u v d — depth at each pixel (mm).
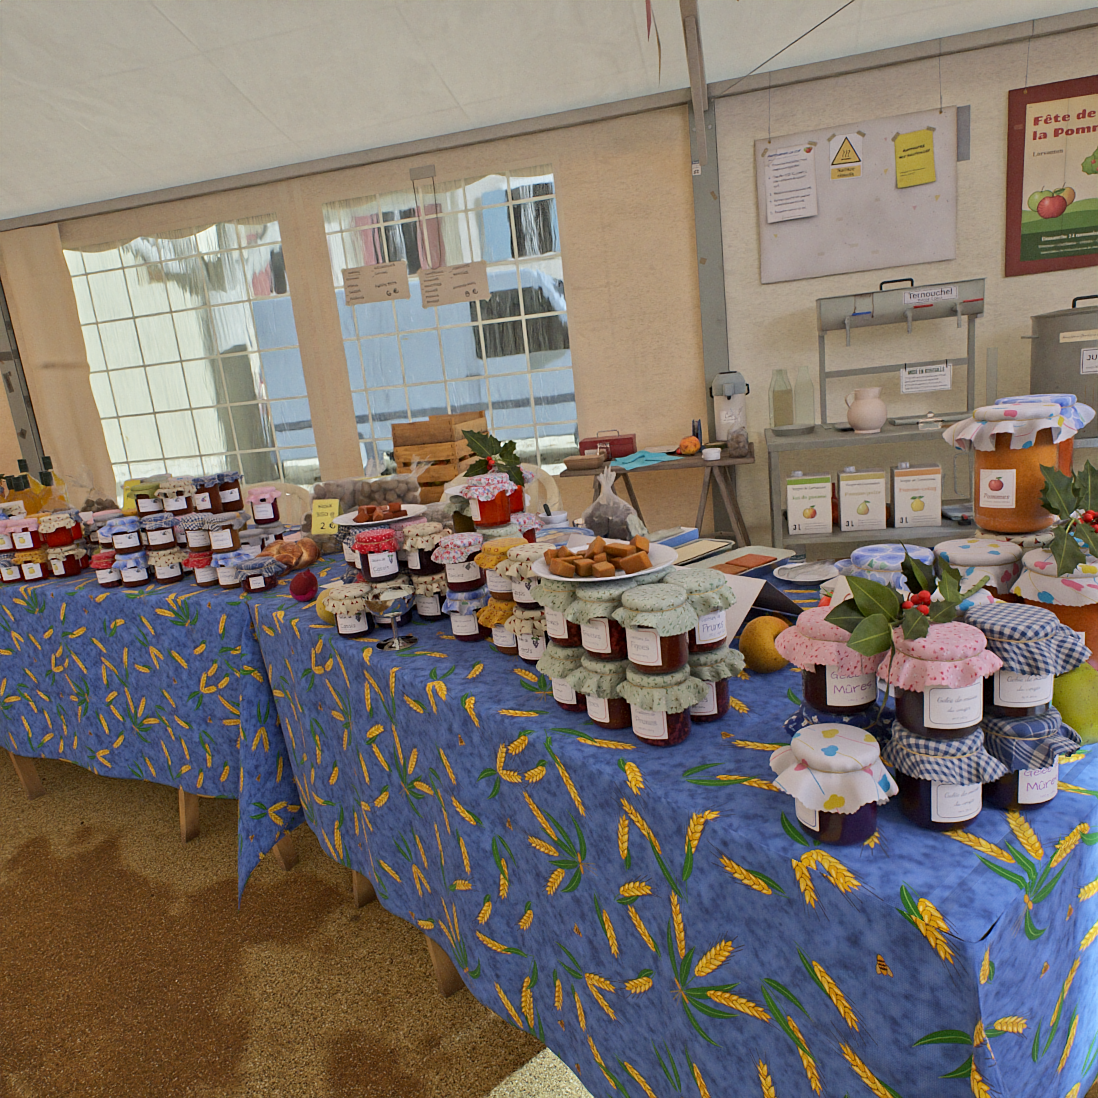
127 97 3373
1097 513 903
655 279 3699
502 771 1033
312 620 1536
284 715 1704
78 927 1912
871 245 3437
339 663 1391
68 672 2141
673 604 838
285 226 4053
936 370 3347
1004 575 920
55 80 3257
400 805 1331
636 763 854
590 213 3695
